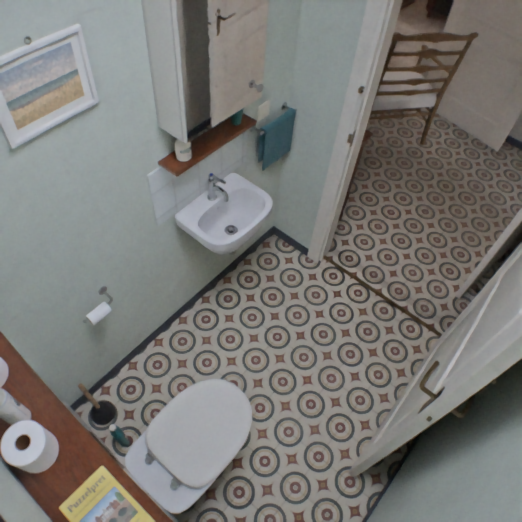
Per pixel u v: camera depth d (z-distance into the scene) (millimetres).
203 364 2425
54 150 1253
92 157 1387
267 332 2569
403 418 1720
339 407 2320
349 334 2591
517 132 3754
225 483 2058
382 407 2330
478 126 3781
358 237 3053
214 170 1995
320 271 2857
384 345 2558
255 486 2058
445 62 3722
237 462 2121
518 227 2371
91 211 1525
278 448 2174
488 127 3708
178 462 1679
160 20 1185
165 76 1335
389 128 3857
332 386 2390
